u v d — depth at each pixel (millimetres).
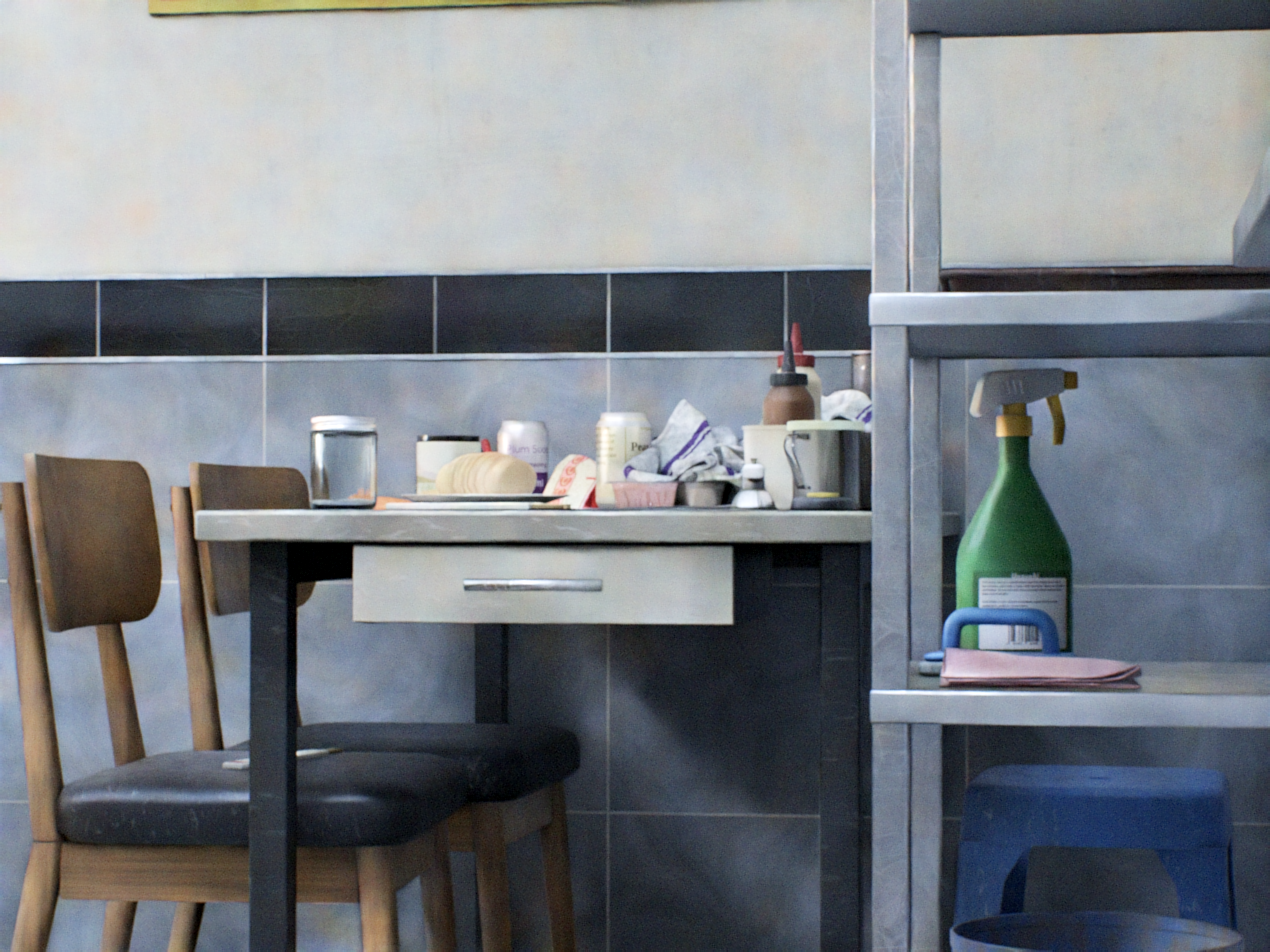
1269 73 3858
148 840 2995
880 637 2218
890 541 2217
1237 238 2043
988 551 2540
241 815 2979
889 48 2223
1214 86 3869
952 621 2429
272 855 2873
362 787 2987
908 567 2225
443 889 3341
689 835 3963
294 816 2900
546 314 4007
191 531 3560
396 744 3482
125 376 4106
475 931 3910
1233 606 3847
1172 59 3879
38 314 4128
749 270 3958
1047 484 3890
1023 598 2540
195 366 4089
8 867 4124
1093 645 3877
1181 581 3859
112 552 3317
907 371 2220
